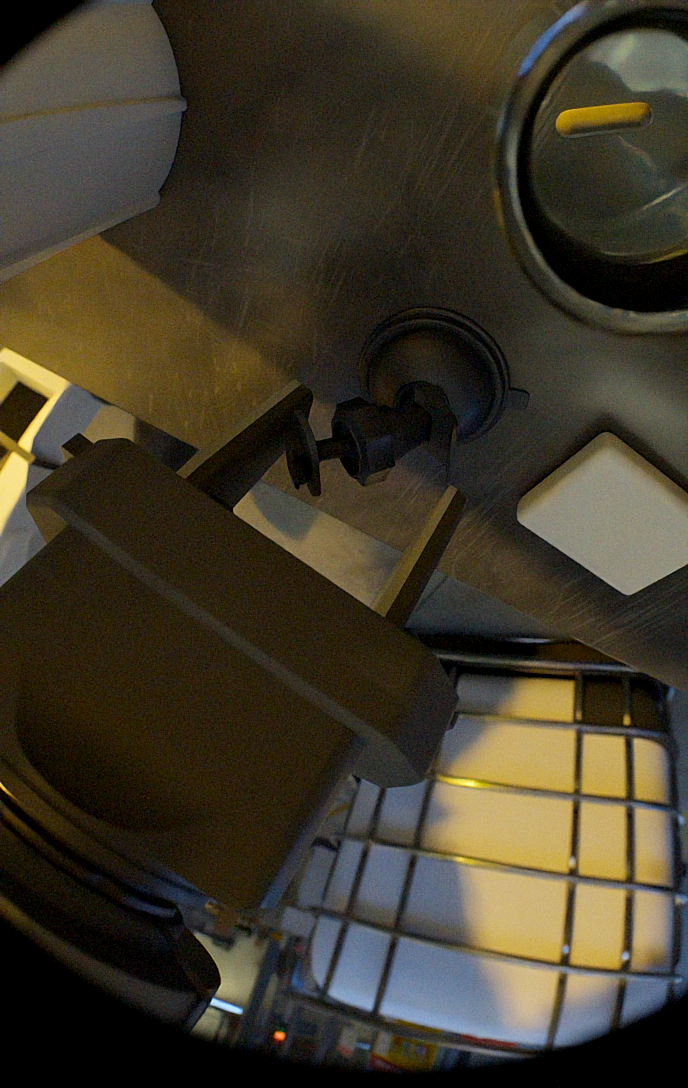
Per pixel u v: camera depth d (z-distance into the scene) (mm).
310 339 195
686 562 199
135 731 90
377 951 1164
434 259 163
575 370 175
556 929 1105
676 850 1247
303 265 176
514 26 116
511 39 119
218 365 215
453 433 152
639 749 1395
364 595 1871
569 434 192
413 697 109
